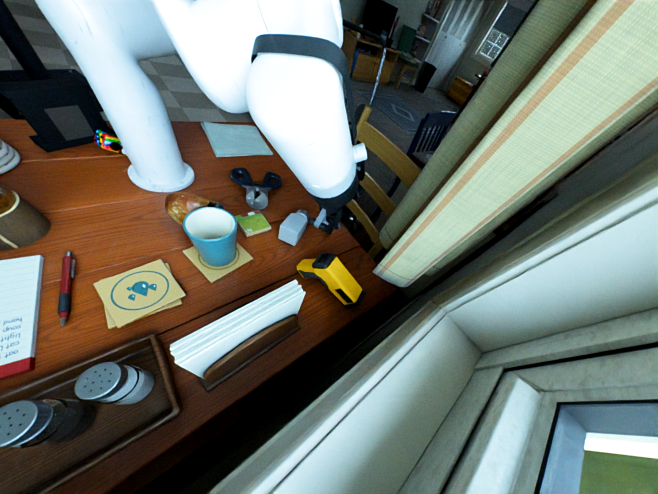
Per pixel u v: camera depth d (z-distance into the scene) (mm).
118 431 267
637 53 116
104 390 222
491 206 198
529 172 170
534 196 225
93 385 221
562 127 145
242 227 492
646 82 122
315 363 1082
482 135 209
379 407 195
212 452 798
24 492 224
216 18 157
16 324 291
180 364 219
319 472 158
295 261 499
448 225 225
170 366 323
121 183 470
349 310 472
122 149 482
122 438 264
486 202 196
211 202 420
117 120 379
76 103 450
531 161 164
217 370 281
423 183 274
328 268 407
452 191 202
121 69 326
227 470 390
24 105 398
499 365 223
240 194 561
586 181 603
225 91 185
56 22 280
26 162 429
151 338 309
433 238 242
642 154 344
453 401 220
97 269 364
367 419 187
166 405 293
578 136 147
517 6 4869
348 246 579
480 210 203
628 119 166
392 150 724
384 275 318
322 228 340
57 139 456
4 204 312
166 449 276
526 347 213
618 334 151
